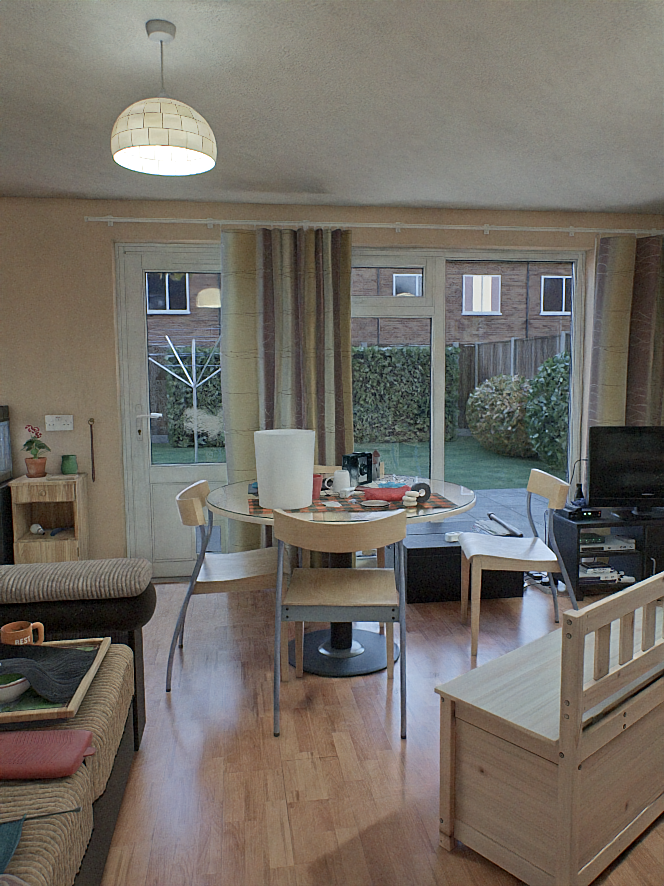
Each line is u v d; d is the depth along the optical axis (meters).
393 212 4.177
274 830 1.954
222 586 2.820
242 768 2.261
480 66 2.252
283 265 3.945
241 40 2.062
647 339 4.249
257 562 3.022
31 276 3.914
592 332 4.360
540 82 2.381
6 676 1.697
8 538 3.785
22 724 1.648
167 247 4.130
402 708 2.432
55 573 2.221
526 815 1.687
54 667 1.875
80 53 2.136
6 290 3.902
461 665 3.037
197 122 1.923
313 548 2.455
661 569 3.903
